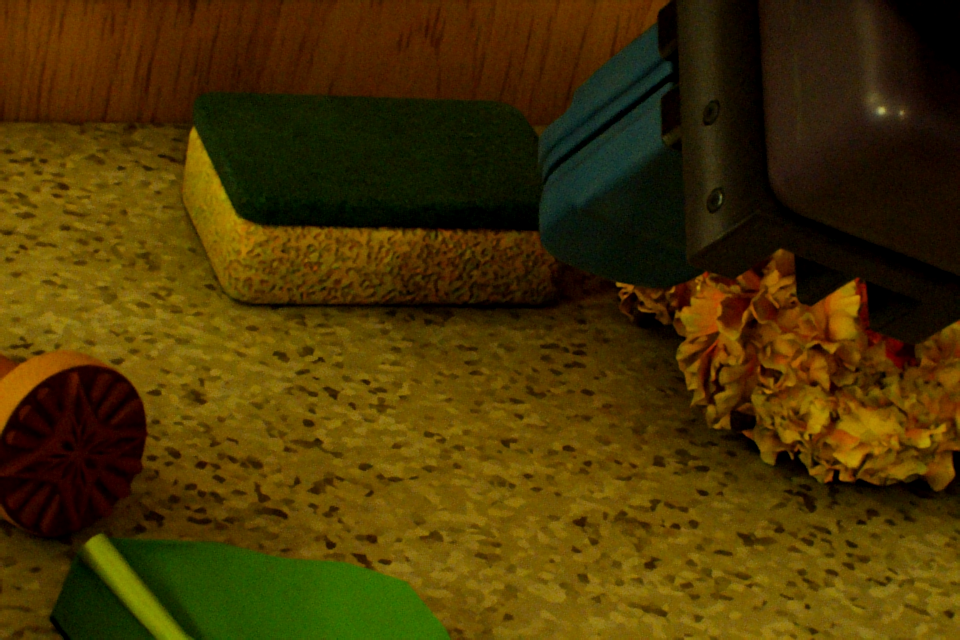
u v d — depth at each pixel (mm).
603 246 532
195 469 645
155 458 646
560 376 715
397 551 630
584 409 702
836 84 445
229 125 736
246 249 709
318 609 587
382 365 703
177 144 795
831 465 689
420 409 687
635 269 540
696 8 488
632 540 652
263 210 703
